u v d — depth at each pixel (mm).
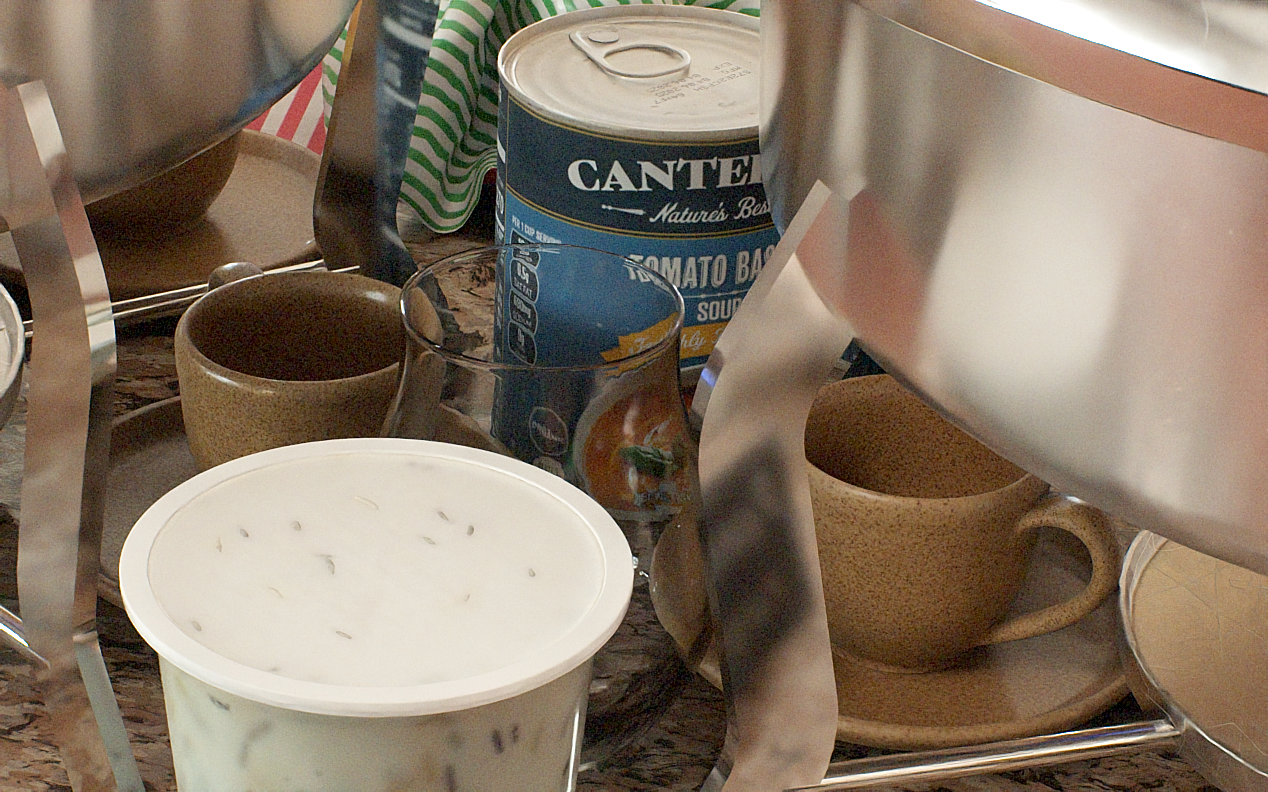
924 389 572
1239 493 521
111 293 893
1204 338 513
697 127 771
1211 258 505
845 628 733
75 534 643
